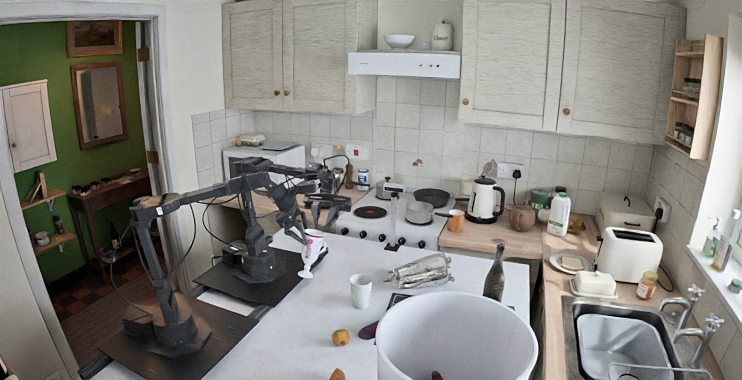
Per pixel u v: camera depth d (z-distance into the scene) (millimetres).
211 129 2378
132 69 3121
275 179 2367
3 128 1138
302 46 2149
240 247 1541
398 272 1412
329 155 2596
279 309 1299
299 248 1745
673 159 1575
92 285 2785
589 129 1733
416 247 1931
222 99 2438
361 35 2059
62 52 2418
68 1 1303
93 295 2654
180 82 2072
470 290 1432
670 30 1440
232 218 2674
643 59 1541
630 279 1387
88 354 2024
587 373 991
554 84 1734
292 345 1125
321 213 2126
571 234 1882
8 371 836
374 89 2352
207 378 960
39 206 2428
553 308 1285
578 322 1227
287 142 2585
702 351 879
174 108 2064
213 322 1150
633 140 1664
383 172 2538
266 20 2178
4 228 1192
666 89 1531
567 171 2113
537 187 2205
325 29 2069
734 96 1087
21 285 1272
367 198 2361
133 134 3264
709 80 1140
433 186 2442
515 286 1451
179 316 1040
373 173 2563
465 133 2269
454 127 2282
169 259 2341
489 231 1926
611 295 1321
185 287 2345
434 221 2039
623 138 1680
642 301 1279
